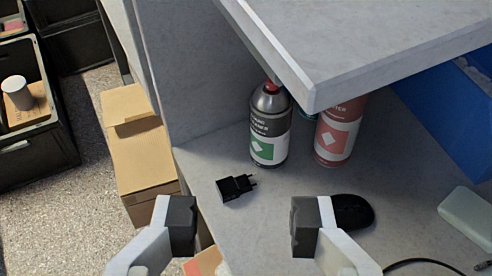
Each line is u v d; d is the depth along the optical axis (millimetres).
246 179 706
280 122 637
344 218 653
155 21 568
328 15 197
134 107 1283
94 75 2305
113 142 1245
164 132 1258
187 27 599
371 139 775
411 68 191
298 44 185
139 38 697
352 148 717
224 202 693
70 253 1690
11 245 1713
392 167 737
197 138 781
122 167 1184
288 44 185
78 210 1806
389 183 718
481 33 197
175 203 159
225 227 672
